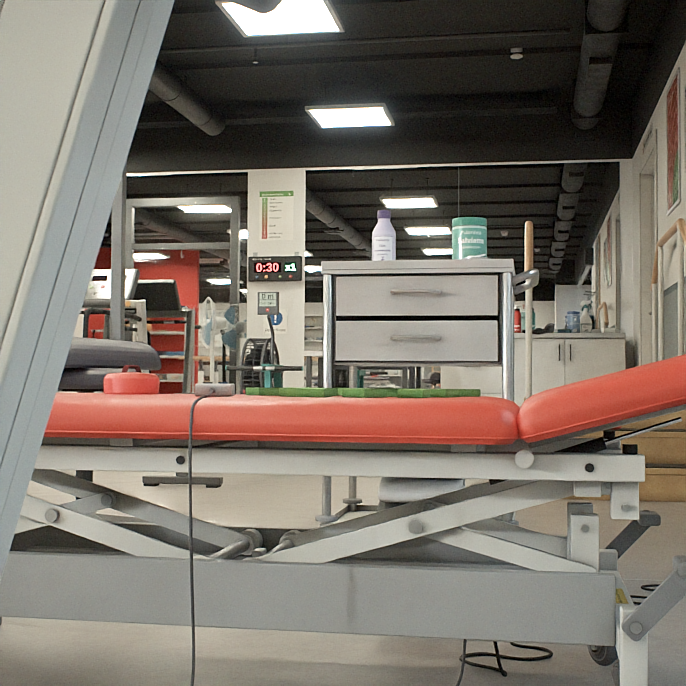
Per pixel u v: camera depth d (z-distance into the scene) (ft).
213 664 6.550
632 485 5.308
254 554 6.216
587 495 5.328
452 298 9.142
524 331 27.043
